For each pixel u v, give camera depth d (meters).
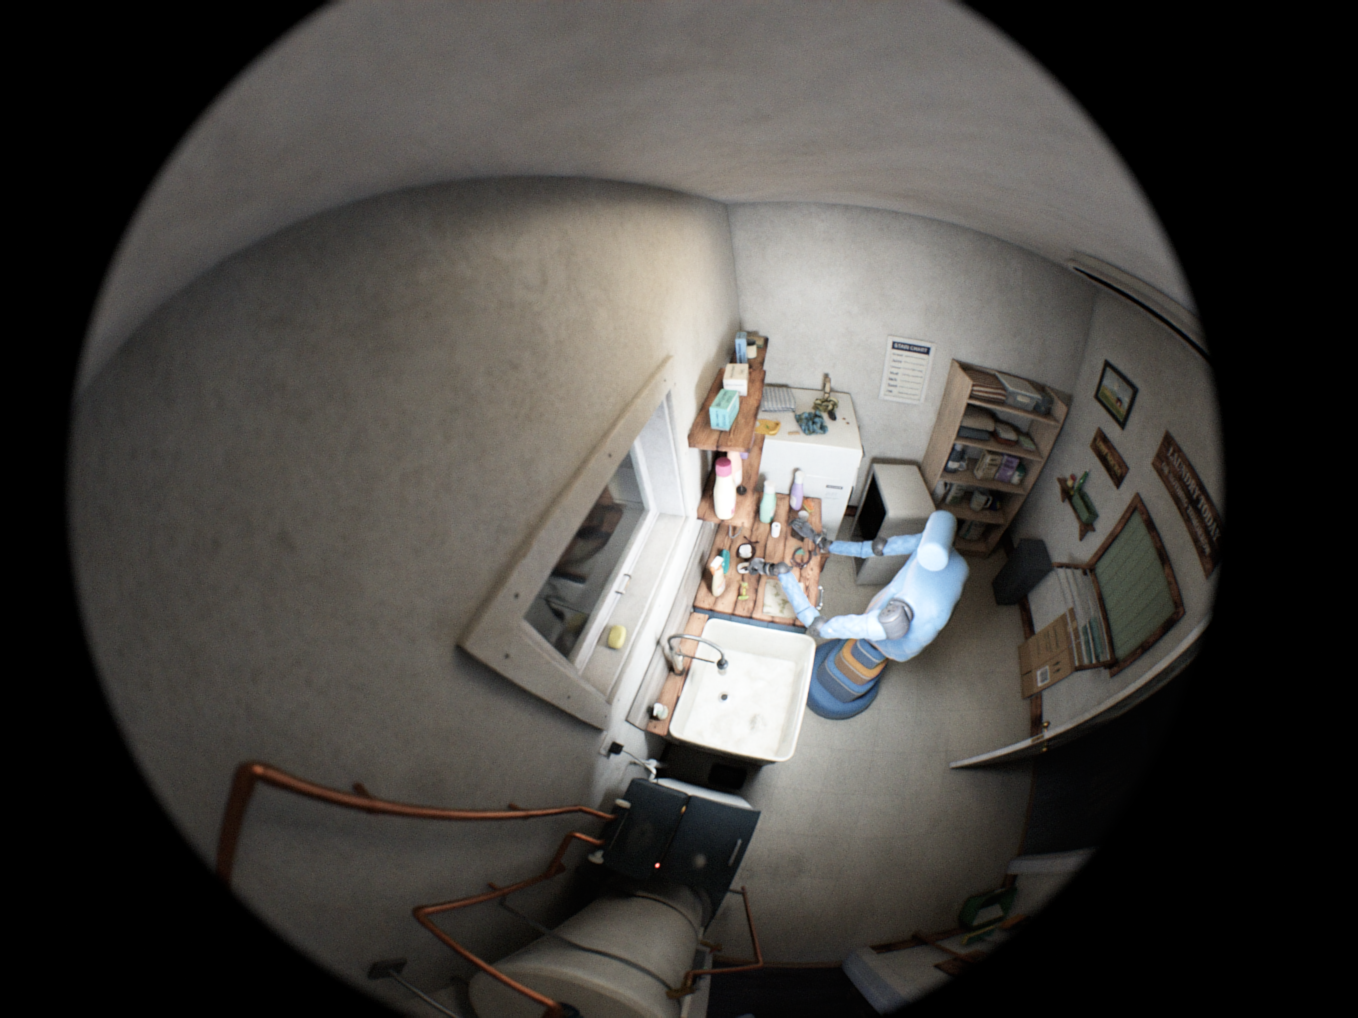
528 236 0.397
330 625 0.222
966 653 1.586
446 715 0.356
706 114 0.219
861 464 2.459
